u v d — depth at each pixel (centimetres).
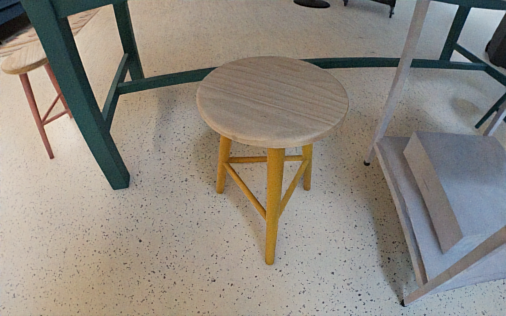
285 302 67.3
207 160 102.0
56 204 86.2
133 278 70.3
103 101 130.9
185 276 71.9
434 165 67.0
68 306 61.6
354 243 78.9
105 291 66.6
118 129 114.8
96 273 70.1
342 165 100.7
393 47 184.6
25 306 59.5
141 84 104.0
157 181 94.9
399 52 178.8
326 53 167.1
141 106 126.3
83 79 61.9
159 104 127.0
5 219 79.5
